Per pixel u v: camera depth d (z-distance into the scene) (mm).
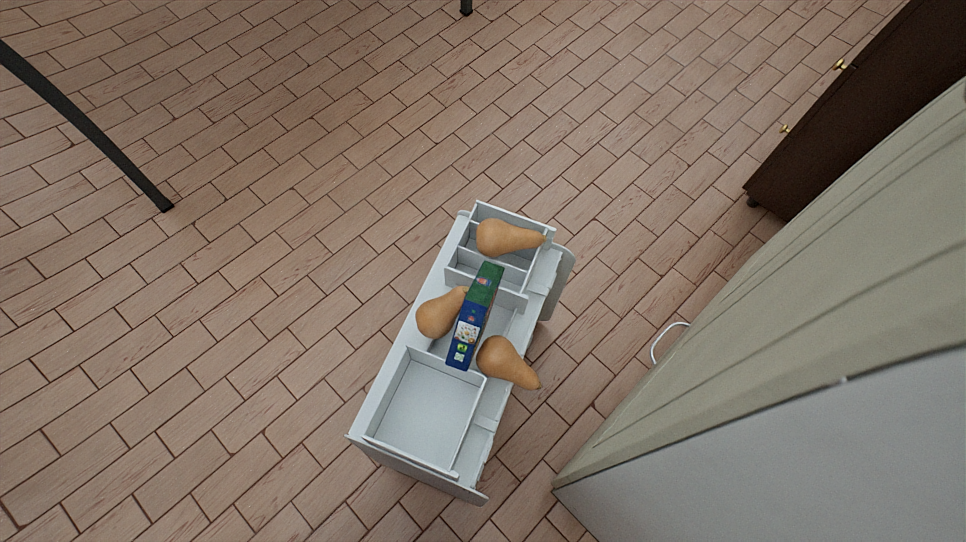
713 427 454
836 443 338
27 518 1195
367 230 1512
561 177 1619
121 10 1817
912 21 1049
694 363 706
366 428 829
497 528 1206
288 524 1192
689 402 518
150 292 1407
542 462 1267
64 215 1491
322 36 1821
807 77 1831
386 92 1731
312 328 1383
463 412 913
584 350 1389
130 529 1183
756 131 1727
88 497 1208
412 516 1208
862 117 1201
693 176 1641
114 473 1226
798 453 376
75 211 1497
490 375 886
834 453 347
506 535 1200
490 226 935
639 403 893
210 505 1203
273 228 1502
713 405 423
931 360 250
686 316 1443
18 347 1338
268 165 1590
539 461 1269
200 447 1252
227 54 1766
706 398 466
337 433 1275
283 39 1806
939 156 494
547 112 1725
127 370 1321
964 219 303
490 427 892
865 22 1944
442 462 878
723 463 473
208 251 1463
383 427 897
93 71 1704
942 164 457
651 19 1924
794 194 1445
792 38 1907
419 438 892
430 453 883
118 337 1354
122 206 1511
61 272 1421
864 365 281
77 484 1218
